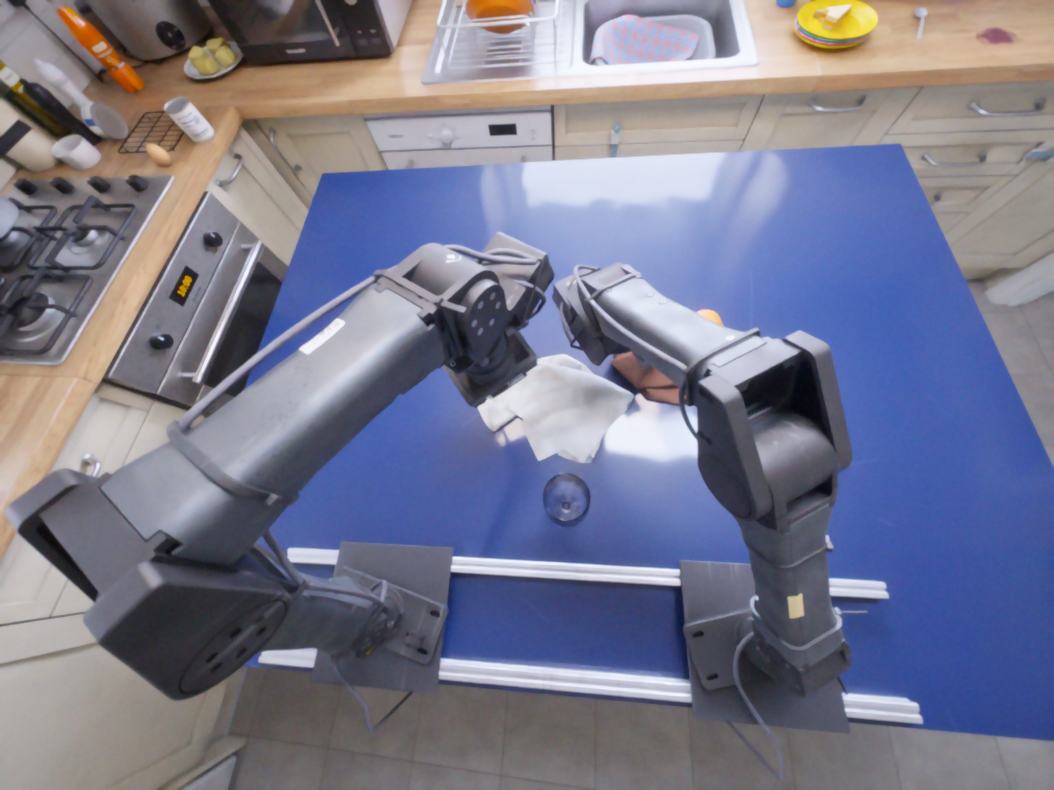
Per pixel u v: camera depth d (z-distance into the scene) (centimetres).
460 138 116.8
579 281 41.3
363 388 21.2
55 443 75.2
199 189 101.7
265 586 21.0
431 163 126.0
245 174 120.7
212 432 18.5
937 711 46.5
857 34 92.0
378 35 106.6
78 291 86.6
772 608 34.1
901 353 64.1
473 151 120.9
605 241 79.0
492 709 124.4
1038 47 89.2
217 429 18.6
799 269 72.2
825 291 69.9
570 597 54.8
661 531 57.0
